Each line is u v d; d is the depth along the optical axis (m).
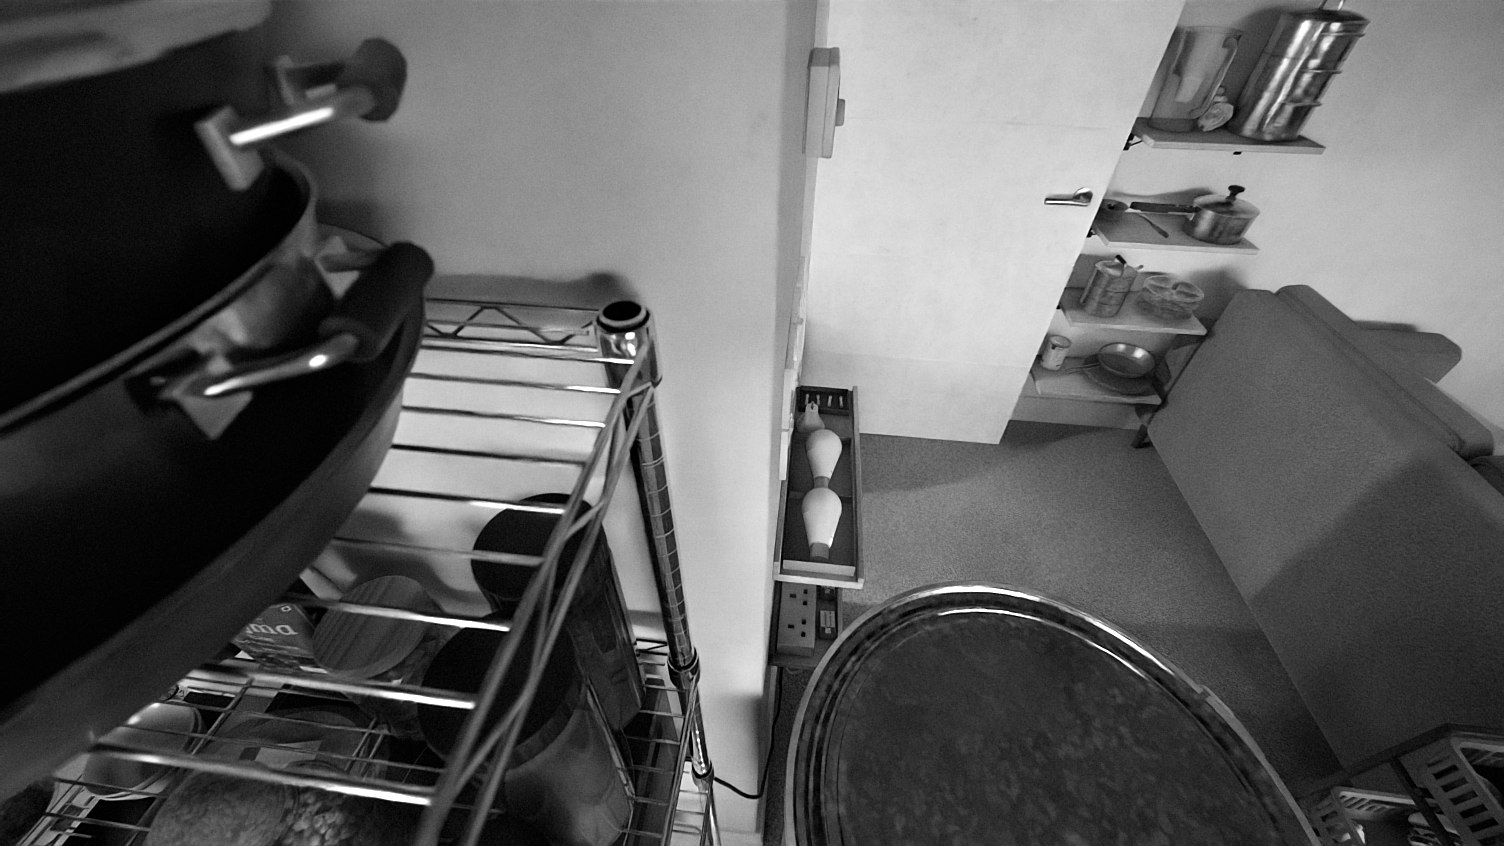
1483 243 1.759
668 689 0.554
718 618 0.612
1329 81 1.375
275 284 0.171
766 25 0.248
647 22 0.253
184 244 0.145
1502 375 2.045
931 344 2.026
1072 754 0.664
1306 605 1.424
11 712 0.115
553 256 0.338
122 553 0.143
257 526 0.150
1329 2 1.428
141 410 0.137
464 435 0.458
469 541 0.566
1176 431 1.964
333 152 0.311
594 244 0.329
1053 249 1.744
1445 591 1.123
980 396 2.155
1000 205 1.675
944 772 0.650
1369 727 1.248
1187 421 1.912
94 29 0.109
